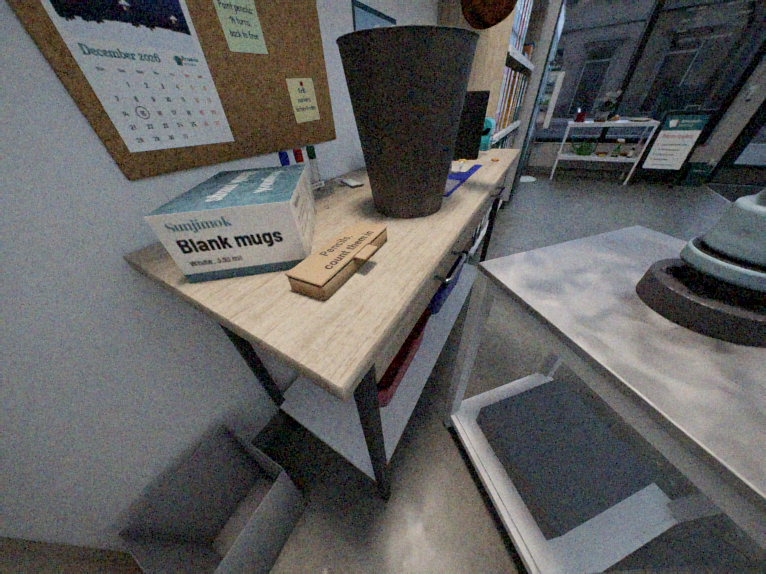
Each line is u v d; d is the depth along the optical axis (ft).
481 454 2.598
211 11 1.535
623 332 1.152
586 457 2.264
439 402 3.548
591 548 2.025
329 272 1.051
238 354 2.440
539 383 3.204
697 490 2.639
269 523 2.048
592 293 1.385
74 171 1.266
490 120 3.570
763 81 8.737
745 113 9.274
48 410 1.422
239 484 2.666
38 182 1.183
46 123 1.158
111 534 1.894
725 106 9.612
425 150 1.457
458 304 4.180
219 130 1.747
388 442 2.530
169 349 1.886
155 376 1.854
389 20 2.980
